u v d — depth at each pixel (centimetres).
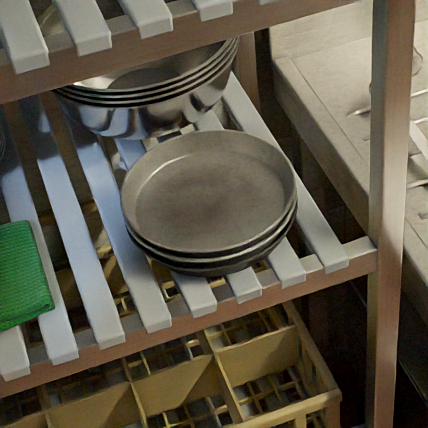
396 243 104.8
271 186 108.8
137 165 110.3
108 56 76.8
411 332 149.4
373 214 102.9
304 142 147.5
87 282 105.2
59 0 79.3
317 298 174.6
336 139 127.2
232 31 79.3
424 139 122.7
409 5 83.4
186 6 77.4
